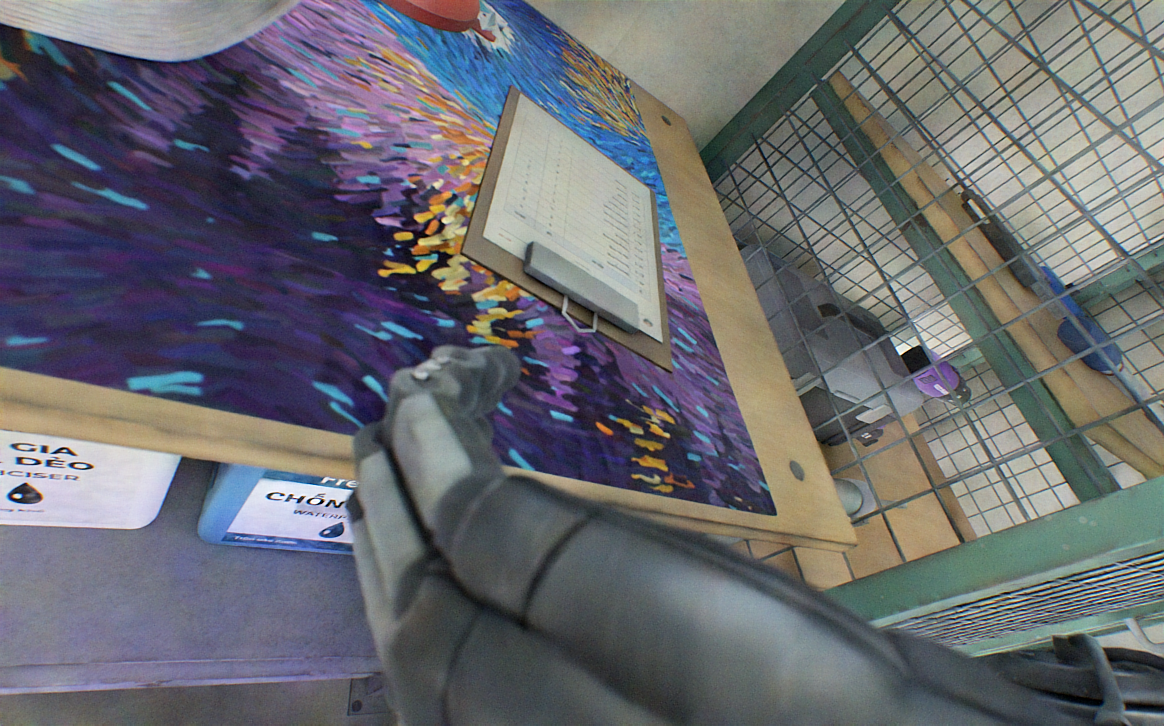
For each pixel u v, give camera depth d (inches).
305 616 30.23
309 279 10.02
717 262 22.61
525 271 13.73
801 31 28.36
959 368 56.11
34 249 7.55
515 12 23.42
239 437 7.93
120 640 25.30
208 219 9.41
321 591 31.34
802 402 34.71
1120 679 9.54
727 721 2.65
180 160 9.68
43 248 7.62
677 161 26.24
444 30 18.41
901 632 3.03
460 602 3.39
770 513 15.20
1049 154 35.97
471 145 15.76
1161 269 46.97
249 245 9.63
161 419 7.44
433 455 3.76
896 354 39.44
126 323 7.77
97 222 8.25
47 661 23.59
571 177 18.10
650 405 14.43
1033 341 18.60
